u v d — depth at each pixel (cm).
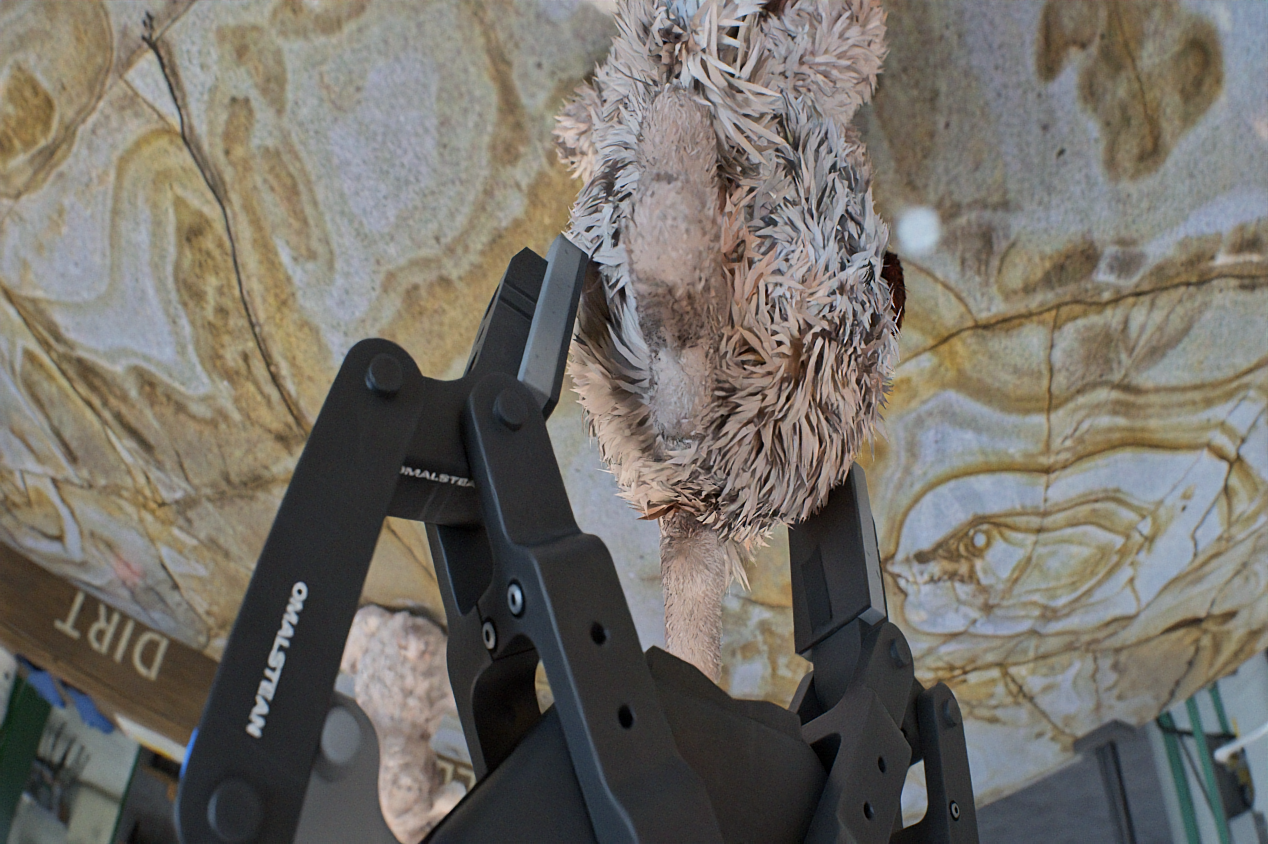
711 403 11.0
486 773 8.4
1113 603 43.8
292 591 6.3
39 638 134.9
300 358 32.5
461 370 32.5
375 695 45.1
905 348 29.8
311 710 5.9
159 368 33.4
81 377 34.3
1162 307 26.5
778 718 10.1
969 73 21.2
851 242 12.8
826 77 17.4
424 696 46.7
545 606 7.7
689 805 7.2
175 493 41.8
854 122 23.0
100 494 43.2
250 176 25.4
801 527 15.8
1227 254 24.0
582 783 7.3
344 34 21.5
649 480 13.8
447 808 45.1
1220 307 25.9
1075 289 26.6
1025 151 22.8
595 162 18.9
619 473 14.4
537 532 8.7
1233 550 39.0
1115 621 45.6
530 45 21.9
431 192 26.0
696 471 13.2
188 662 159.4
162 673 153.5
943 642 47.8
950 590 43.0
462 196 26.1
